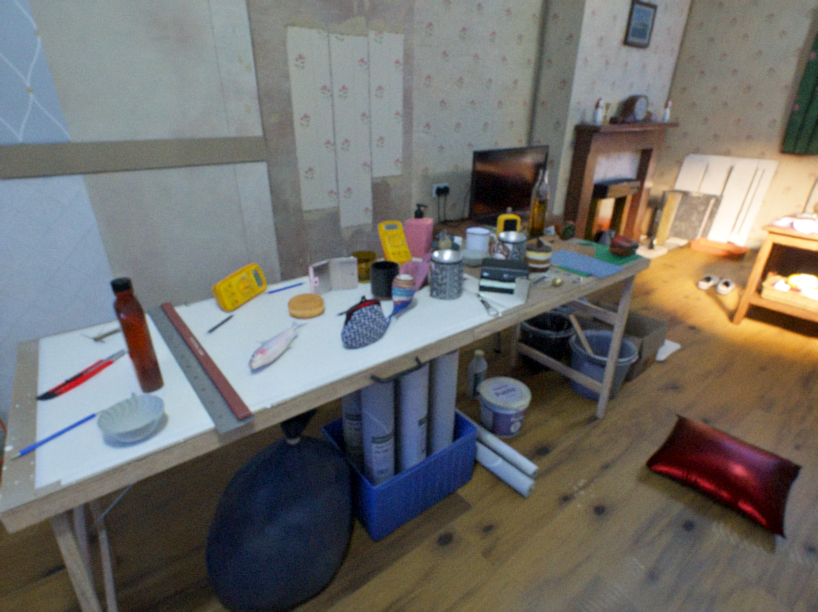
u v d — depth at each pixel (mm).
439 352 1004
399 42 2386
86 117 1481
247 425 756
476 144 2993
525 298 1174
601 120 3050
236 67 1698
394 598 1186
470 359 2294
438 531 1372
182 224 1780
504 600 1183
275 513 1058
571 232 1701
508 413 1684
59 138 1458
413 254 1511
